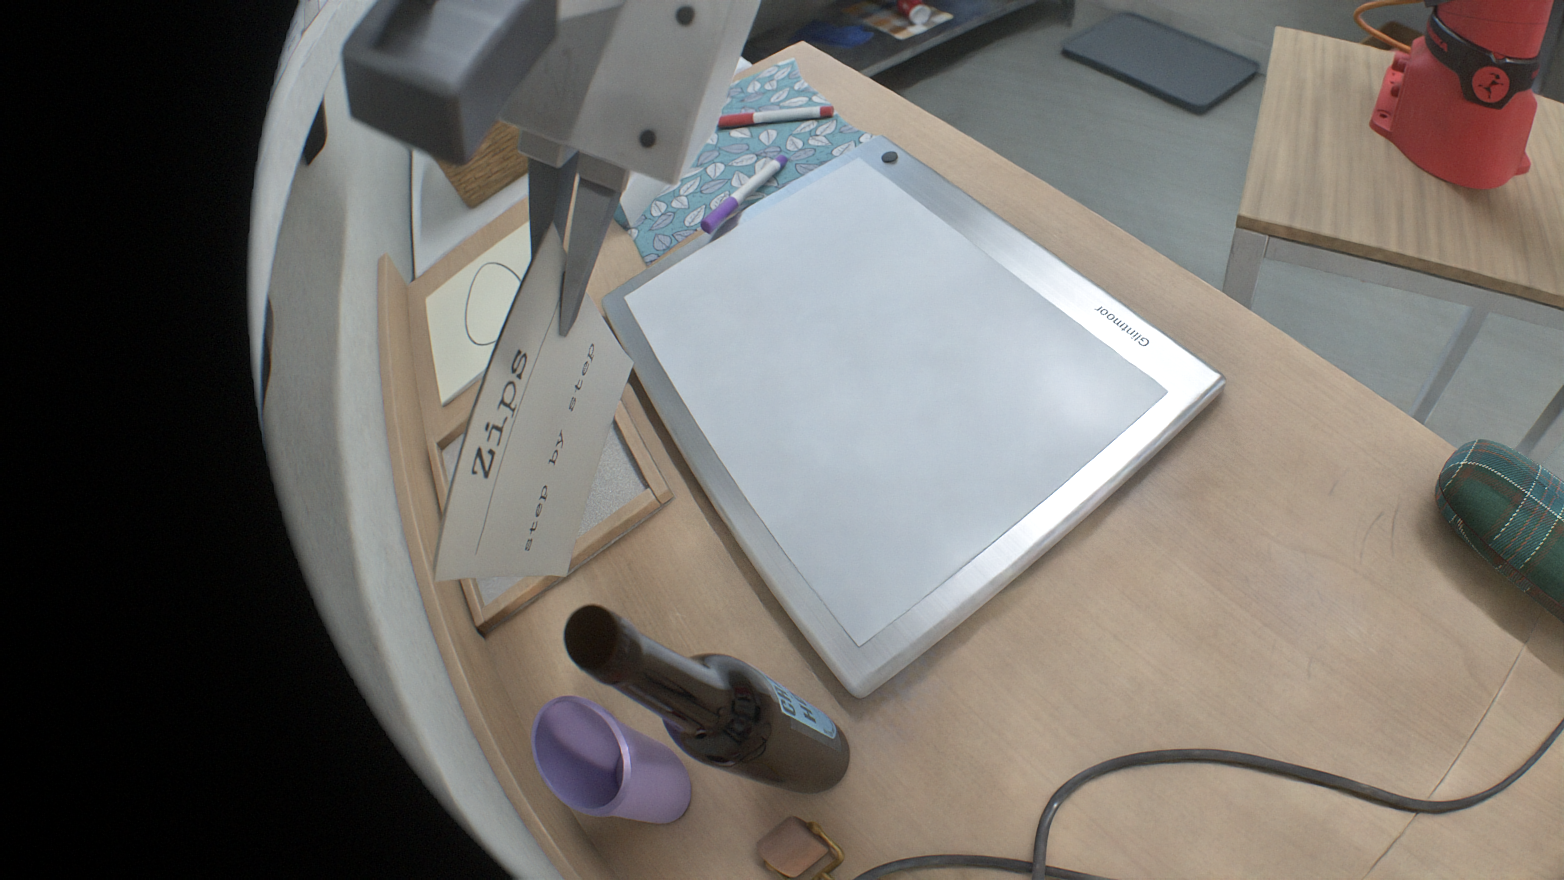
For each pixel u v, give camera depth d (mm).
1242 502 450
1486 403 1475
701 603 401
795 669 375
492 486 218
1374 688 353
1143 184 2034
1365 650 371
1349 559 415
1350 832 289
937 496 436
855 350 518
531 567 280
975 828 311
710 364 510
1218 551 427
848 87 815
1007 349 516
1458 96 582
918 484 442
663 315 545
